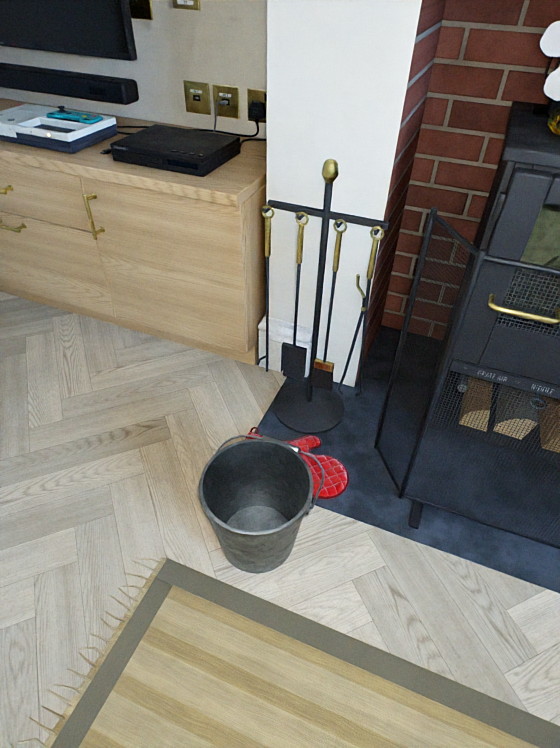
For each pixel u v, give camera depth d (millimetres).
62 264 1507
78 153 1284
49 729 816
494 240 925
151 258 1349
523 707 864
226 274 1283
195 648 915
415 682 883
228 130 1491
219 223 1191
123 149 1206
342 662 905
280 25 946
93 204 1306
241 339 1414
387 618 973
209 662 898
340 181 1094
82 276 1507
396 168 1086
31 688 863
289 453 1018
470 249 757
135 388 1454
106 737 809
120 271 1429
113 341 1622
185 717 833
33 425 1331
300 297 1339
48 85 1511
